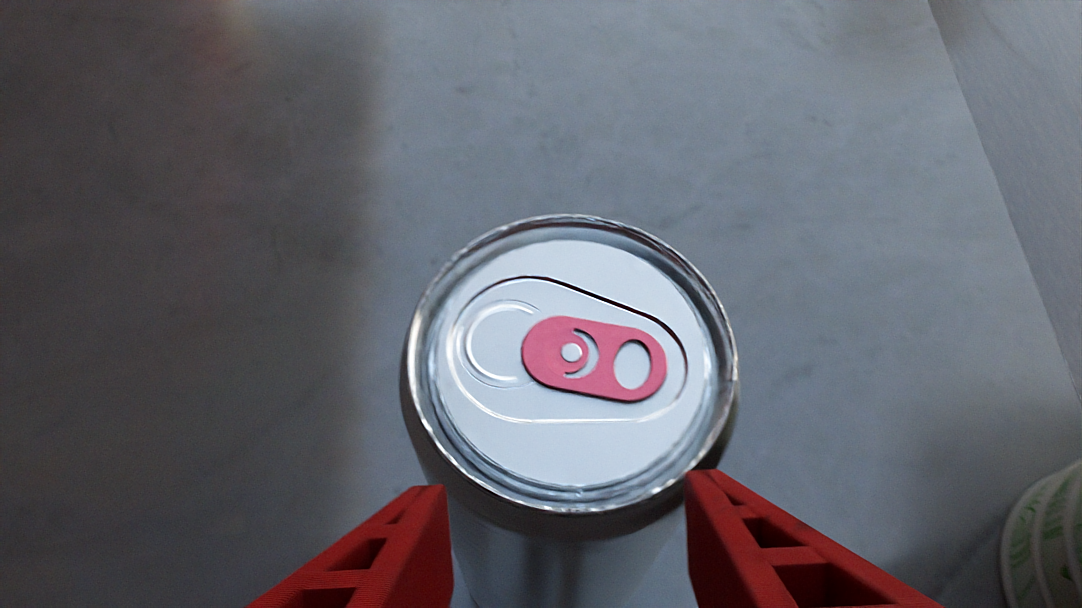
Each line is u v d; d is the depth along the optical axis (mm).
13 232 313
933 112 348
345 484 267
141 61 357
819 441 276
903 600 58
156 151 333
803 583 66
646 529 125
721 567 72
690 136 340
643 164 333
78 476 267
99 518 261
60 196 322
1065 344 298
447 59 360
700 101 350
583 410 126
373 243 313
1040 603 239
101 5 374
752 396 284
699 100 350
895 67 361
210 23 369
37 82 351
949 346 294
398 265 308
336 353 290
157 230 314
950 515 264
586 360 130
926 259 312
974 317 300
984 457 274
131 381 284
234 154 333
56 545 256
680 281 139
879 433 278
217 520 261
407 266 308
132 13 372
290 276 305
